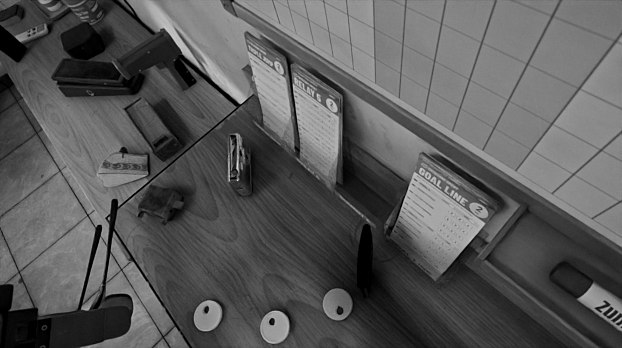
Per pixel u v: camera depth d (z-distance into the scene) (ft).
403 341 1.407
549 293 0.777
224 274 1.659
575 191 0.712
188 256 1.732
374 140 1.428
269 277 1.617
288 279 1.598
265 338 1.473
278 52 1.398
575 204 0.739
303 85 1.367
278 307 1.548
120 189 2.803
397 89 0.933
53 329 0.922
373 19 0.800
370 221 1.492
